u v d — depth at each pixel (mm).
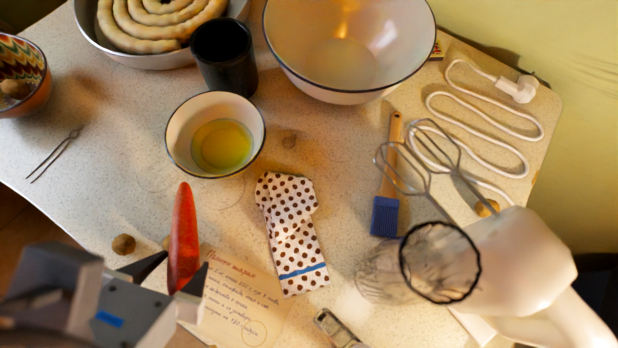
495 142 522
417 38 511
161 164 503
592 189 728
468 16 571
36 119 527
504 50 584
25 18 1103
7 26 1034
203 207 481
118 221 471
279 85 557
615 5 455
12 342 148
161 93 547
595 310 825
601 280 856
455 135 530
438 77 569
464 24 589
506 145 519
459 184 501
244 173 501
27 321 186
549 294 271
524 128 538
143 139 517
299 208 464
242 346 418
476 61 583
